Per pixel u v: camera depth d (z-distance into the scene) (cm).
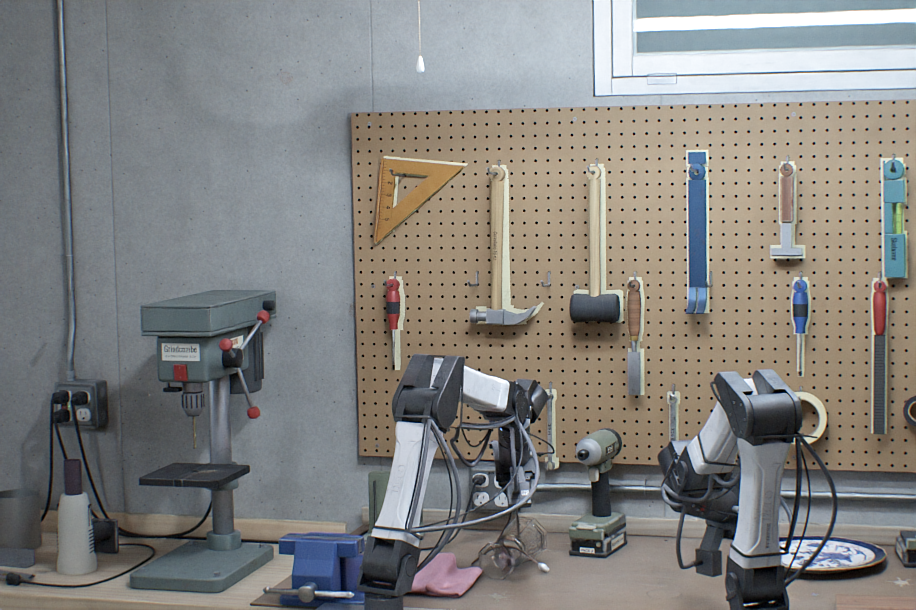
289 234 359.5
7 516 359.9
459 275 348.1
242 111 359.6
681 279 336.2
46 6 369.3
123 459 374.8
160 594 323.7
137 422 373.0
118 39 365.5
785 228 326.5
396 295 349.1
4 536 360.5
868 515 333.3
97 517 371.6
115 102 367.1
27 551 348.9
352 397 359.3
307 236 358.5
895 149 323.1
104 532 353.0
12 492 369.1
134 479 374.5
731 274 333.5
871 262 326.2
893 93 324.5
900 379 326.9
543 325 344.4
